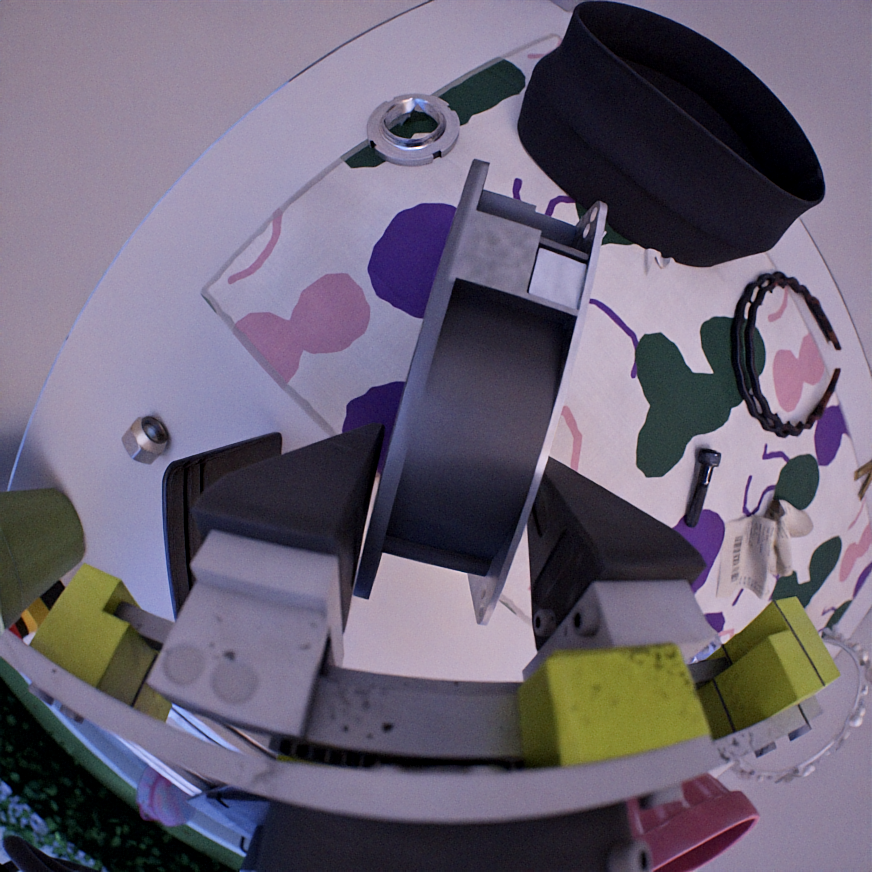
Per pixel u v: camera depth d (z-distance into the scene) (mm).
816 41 66
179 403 200
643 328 203
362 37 175
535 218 97
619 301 201
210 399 201
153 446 183
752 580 216
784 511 197
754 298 202
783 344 206
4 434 171
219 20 99
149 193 172
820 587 233
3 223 87
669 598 55
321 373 201
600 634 51
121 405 199
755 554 210
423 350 81
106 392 197
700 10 114
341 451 84
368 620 218
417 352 81
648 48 114
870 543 234
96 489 204
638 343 204
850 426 217
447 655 222
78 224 139
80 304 185
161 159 158
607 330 202
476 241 79
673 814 158
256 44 132
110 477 203
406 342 200
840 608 240
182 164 176
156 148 147
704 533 218
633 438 210
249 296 195
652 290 200
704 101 138
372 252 194
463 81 182
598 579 57
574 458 209
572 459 210
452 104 185
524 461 84
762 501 218
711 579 223
